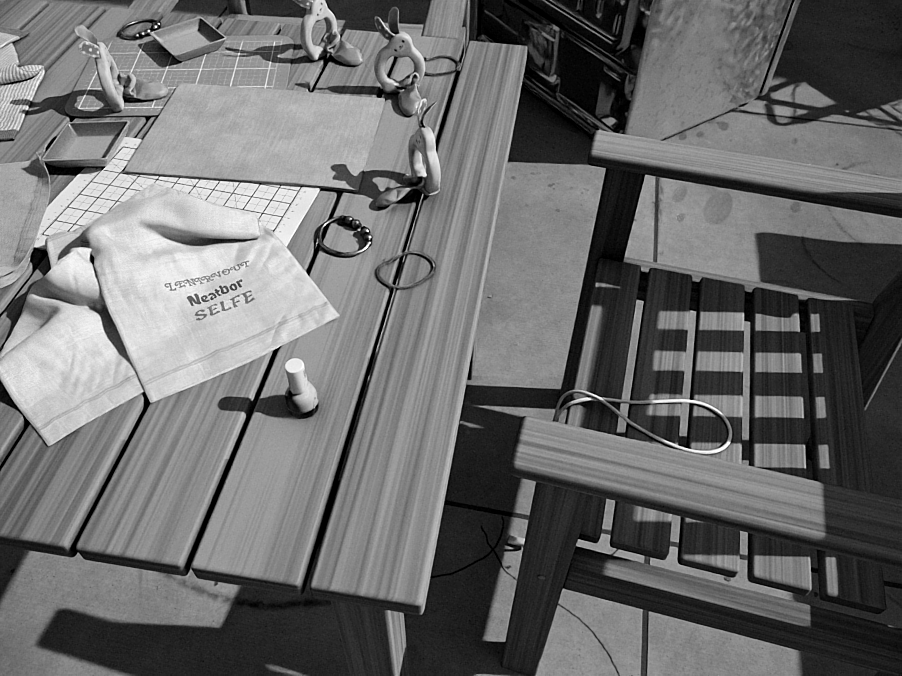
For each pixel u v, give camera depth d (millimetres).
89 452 685
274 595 1337
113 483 665
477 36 2527
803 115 2366
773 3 2086
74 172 956
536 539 903
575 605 1333
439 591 1346
